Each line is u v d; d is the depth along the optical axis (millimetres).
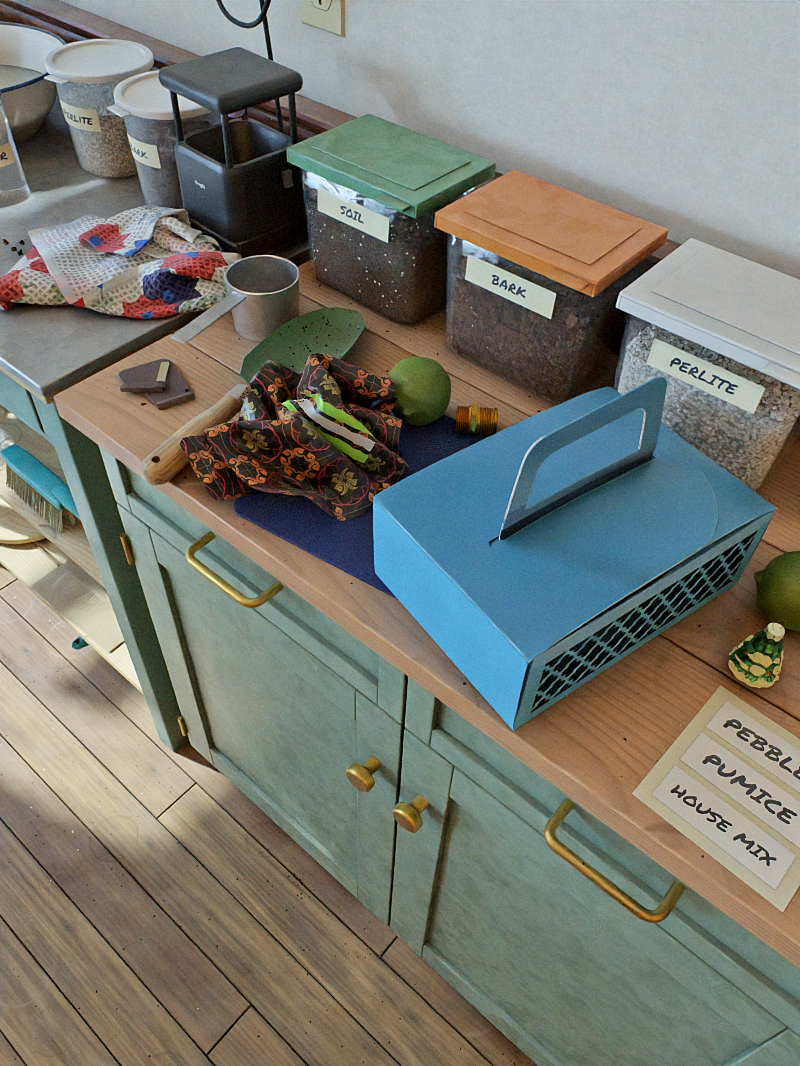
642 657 644
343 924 1267
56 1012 1176
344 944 1248
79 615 1474
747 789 572
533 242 759
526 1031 1057
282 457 718
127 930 1252
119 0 1186
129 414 818
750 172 752
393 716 774
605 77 791
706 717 610
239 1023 1174
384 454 735
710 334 674
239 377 863
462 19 855
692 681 631
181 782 1411
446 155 873
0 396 1004
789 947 515
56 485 1211
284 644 855
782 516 751
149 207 1021
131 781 1410
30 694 1516
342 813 1063
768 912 519
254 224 976
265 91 890
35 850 1328
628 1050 866
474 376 876
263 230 990
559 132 853
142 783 1408
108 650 1427
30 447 1354
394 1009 1192
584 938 785
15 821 1358
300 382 736
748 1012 641
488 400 850
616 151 824
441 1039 1169
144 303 933
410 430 810
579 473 633
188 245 957
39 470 1232
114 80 1050
